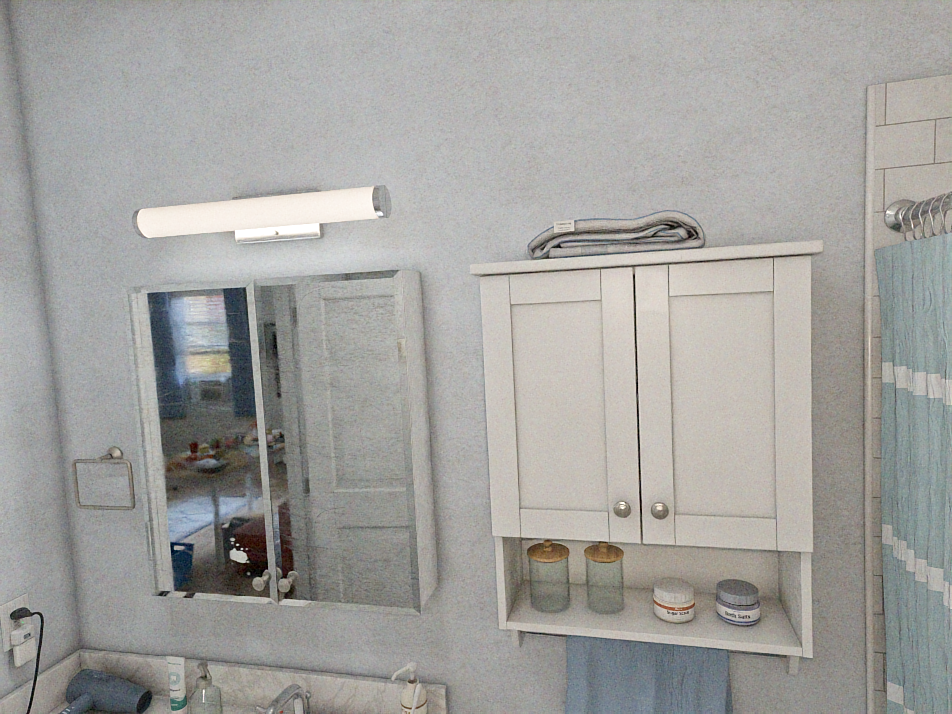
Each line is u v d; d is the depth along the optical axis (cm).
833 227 118.1
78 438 167.1
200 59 147.6
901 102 112.7
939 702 98.3
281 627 157.0
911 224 107.0
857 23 114.2
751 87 119.3
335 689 152.2
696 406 107.7
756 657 129.0
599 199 128.1
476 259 135.7
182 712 156.3
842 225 117.7
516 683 142.7
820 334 120.4
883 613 121.4
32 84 159.8
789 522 105.2
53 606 166.0
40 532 162.8
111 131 155.5
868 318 117.2
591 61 126.0
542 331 113.1
